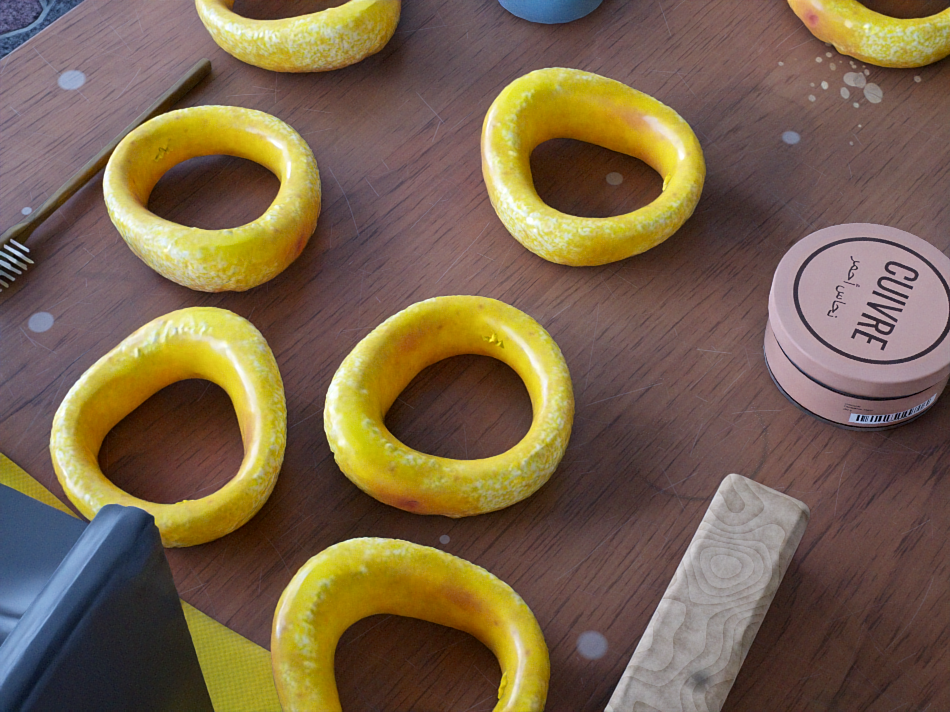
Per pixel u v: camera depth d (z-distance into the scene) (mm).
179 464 668
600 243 706
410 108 785
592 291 720
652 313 713
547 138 758
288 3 829
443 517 653
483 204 750
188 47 810
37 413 683
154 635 414
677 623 582
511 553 643
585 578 637
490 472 634
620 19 821
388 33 787
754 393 688
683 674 570
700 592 589
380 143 772
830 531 649
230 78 798
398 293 719
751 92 791
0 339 705
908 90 792
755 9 826
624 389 689
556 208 748
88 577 377
